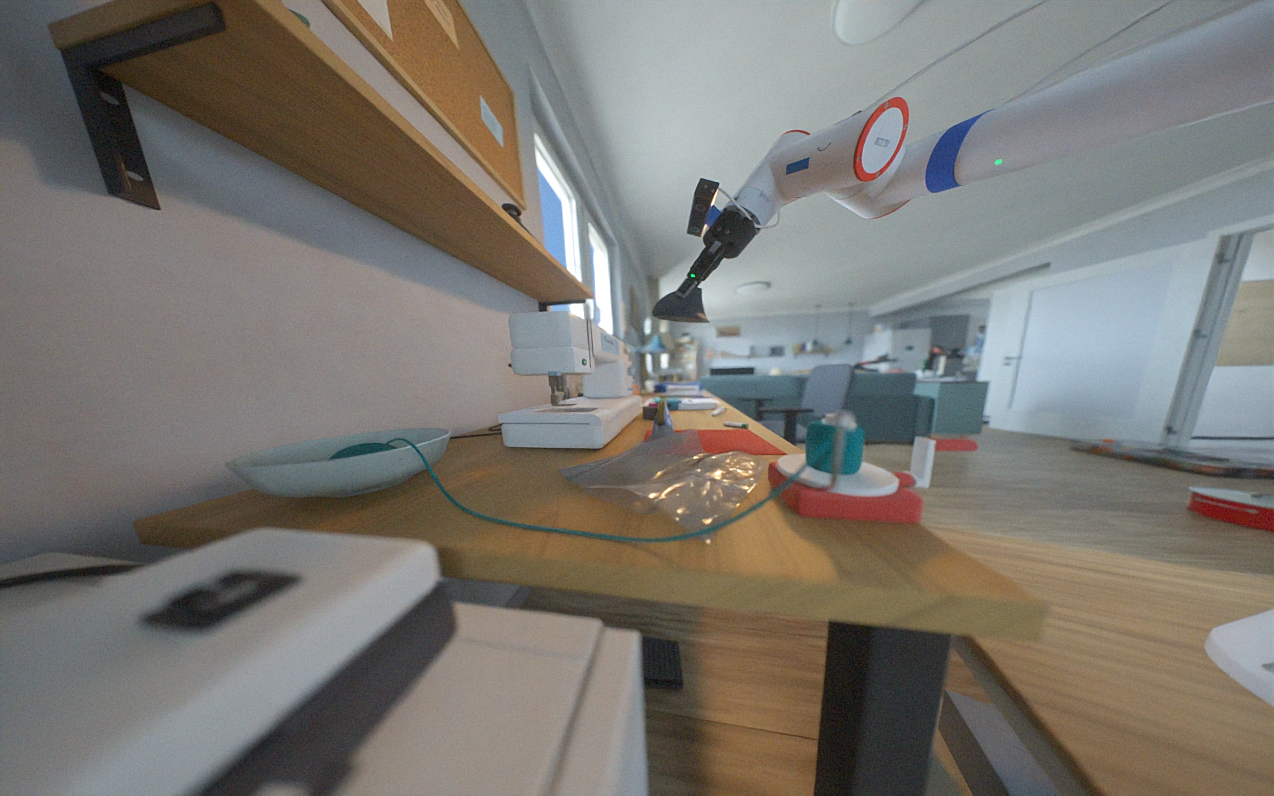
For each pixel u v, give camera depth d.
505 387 0.706
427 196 0.369
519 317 0.348
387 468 0.232
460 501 0.224
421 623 0.102
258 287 0.296
